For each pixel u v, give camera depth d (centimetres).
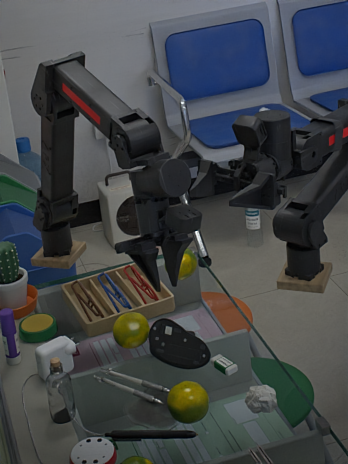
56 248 197.0
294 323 324.6
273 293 343.6
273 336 318.8
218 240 385.2
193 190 157.2
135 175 160.4
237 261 367.8
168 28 393.4
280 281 179.1
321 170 184.0
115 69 395.2
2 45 379.1
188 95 396.3
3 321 163.7
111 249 388.1
